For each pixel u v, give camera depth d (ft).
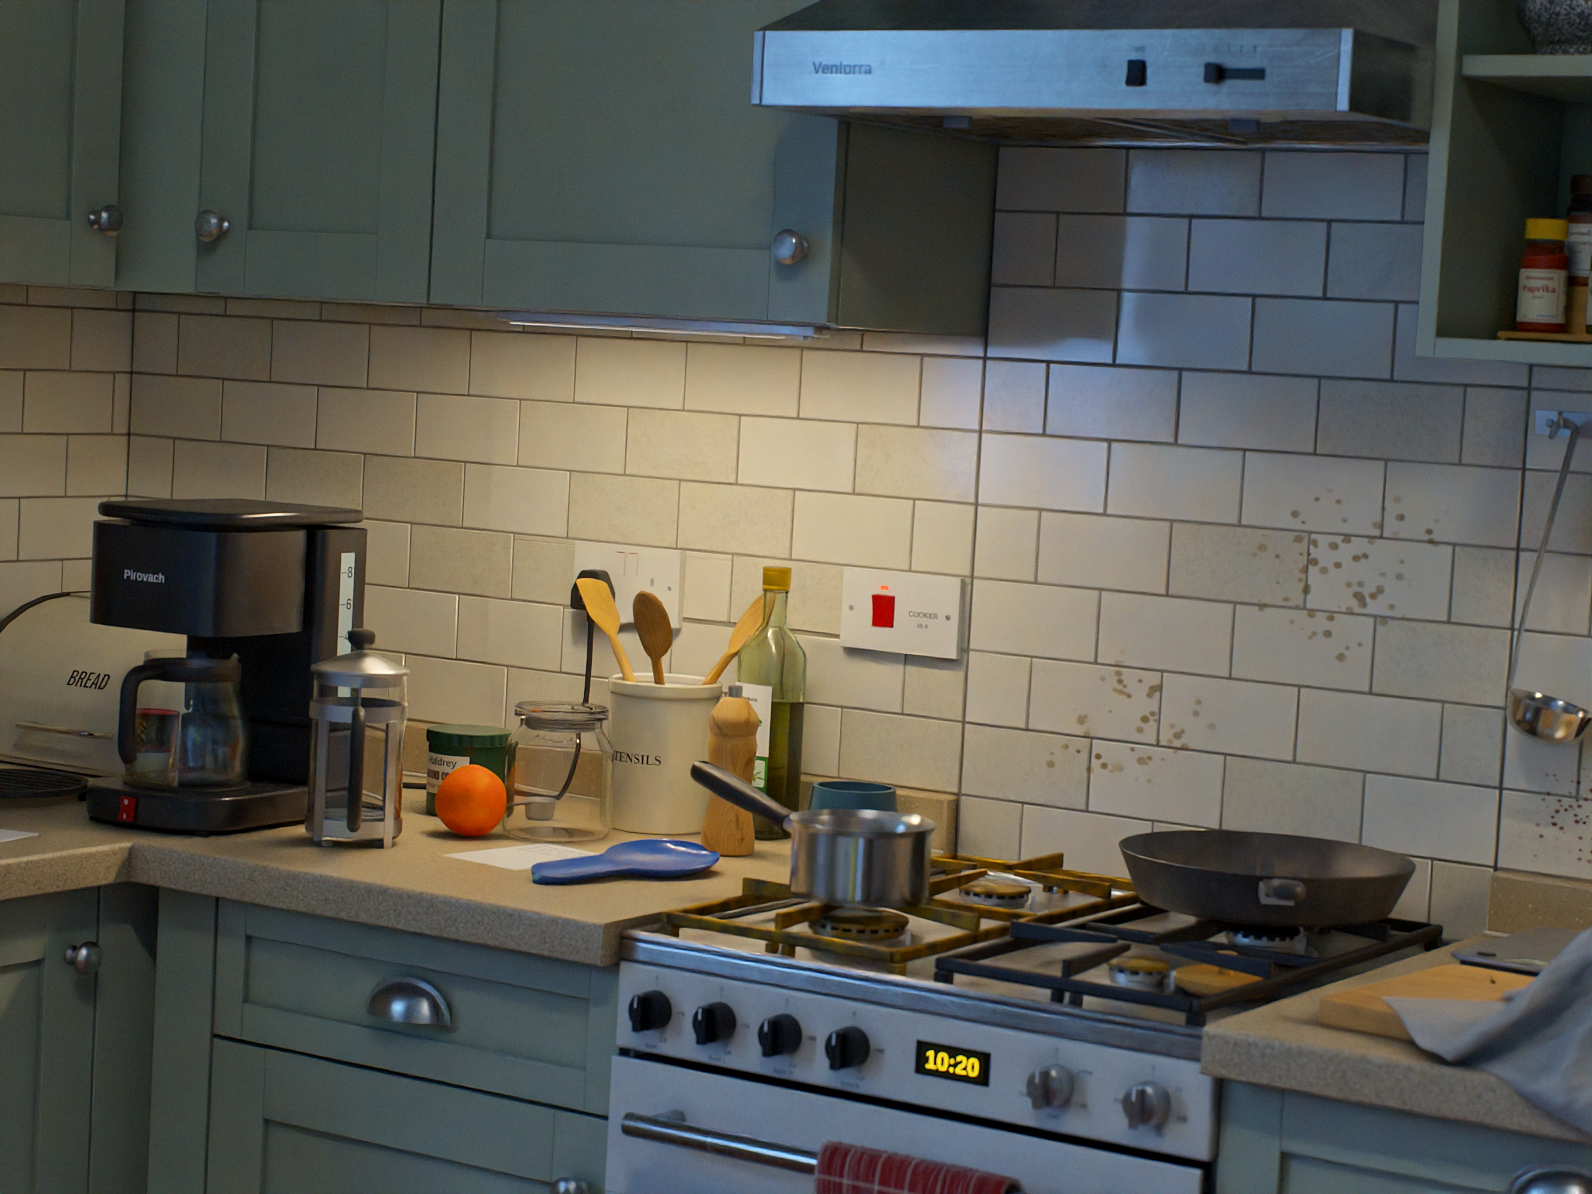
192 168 12.167
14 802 11.690
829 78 10.067
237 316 13.432
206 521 11.057
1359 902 10.046
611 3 11.162
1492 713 10.638
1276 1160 8.938
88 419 13.577
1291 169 10.941
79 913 10.978
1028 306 11.486
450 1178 10.498
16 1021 10.816
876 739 11.878
